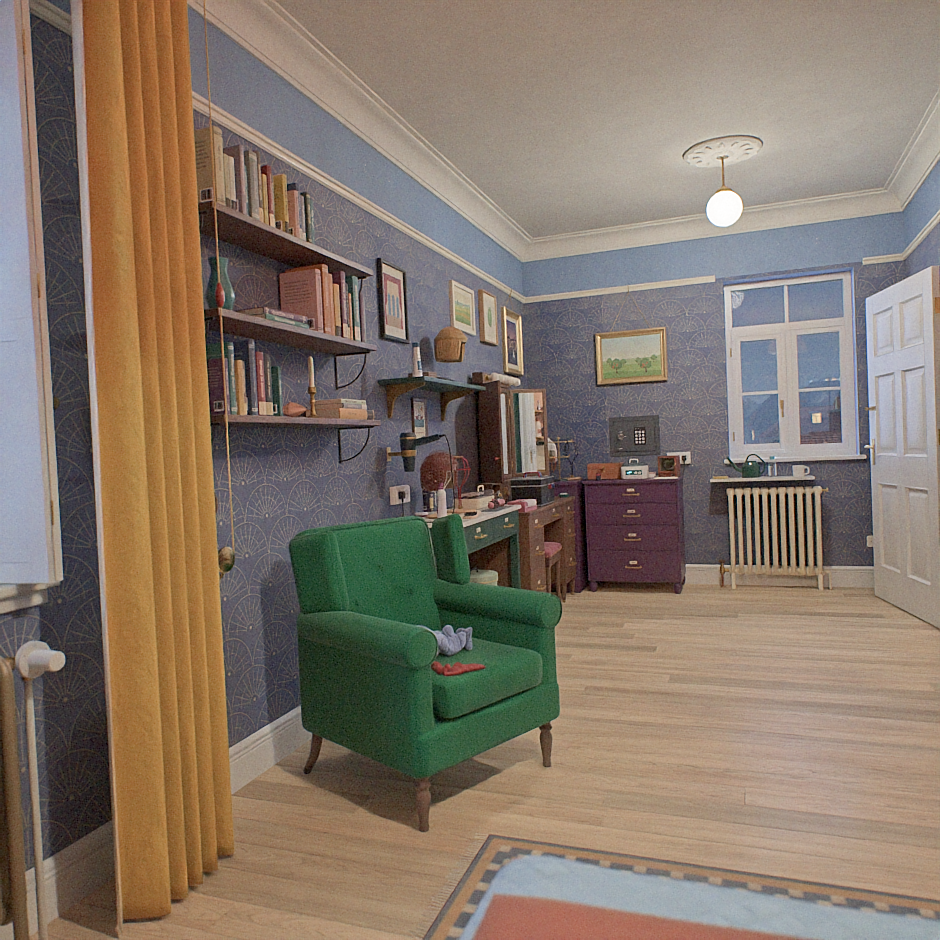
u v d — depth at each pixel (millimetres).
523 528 4545
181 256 2029
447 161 4368
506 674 2450
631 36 3125
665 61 3346
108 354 1857
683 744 2831
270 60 2940
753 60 3373
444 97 3594
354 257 3565
